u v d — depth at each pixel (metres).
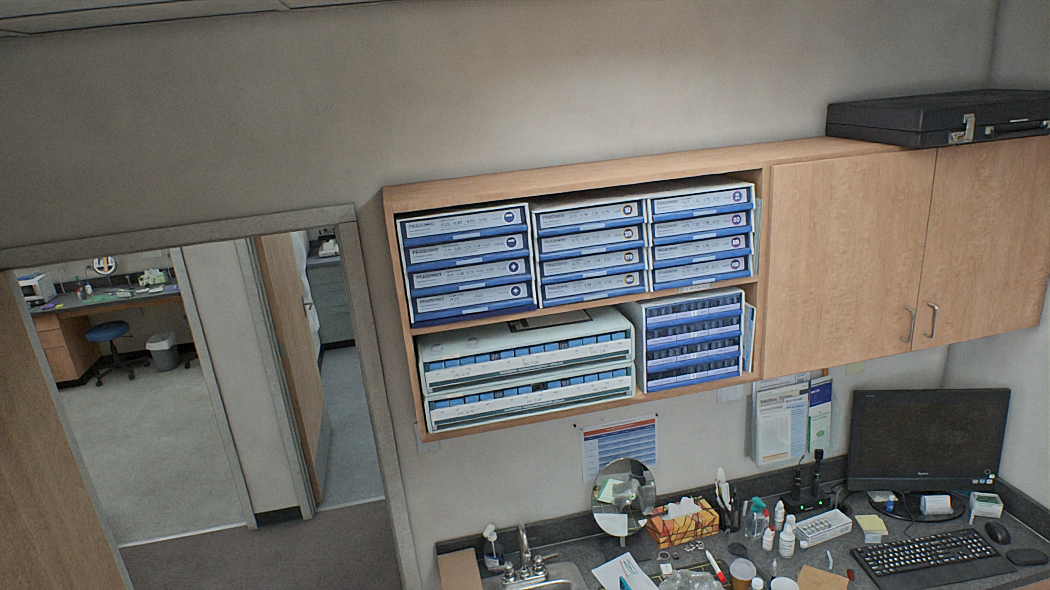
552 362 1.691
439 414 1.671
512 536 2.231
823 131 1.991
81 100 1.558
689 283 1.698
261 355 3.416
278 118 1.665
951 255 1.841
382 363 1.945
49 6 1.144
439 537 2.194
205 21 1.559
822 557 2.098
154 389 5.671
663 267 1.692
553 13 1.719
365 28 1.638
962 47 1.995
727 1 1.801
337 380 5.533
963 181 1.767
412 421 2.029
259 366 3.433
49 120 1.557
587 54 1.772
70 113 1.562
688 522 2.214
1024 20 1.898
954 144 1.740
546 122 1.810
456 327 1.623
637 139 1.879
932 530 2.159
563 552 2.236
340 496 3.968
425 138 1.758
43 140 1.568
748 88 1.897
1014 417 2.144
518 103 1.777
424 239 1.519
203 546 3.619
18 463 1.552
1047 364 1.998
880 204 1.736
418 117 1.736
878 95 1.990
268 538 3.644
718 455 2.324
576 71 1.781
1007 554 2.004
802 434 2.304
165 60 1.568
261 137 1.672
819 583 1.993
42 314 5.501
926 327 1.909
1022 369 2.089
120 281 6.070
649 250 1.659
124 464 4.519
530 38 1.728
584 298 1.654
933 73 2.004
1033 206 1.847
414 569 2.199
